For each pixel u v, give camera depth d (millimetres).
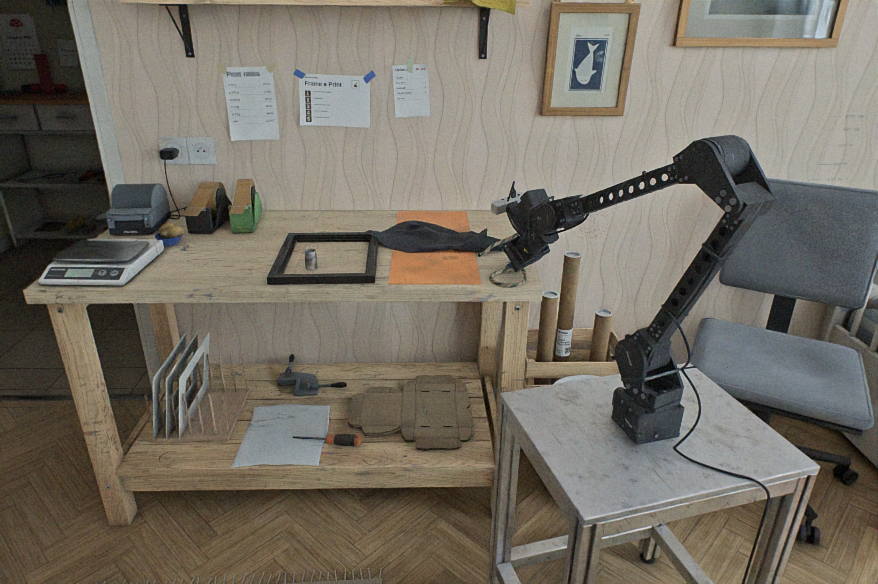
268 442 1765
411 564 1629
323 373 2112
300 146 1885
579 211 1232
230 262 1555
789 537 1169
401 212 1941
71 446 2055
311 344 2177
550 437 1170
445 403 1936
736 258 1952
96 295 1405
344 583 1566
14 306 3009
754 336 1926
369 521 1765
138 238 1711
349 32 1754
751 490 1076
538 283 1451
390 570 1611
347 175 1927
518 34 1769
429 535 1720
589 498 1024
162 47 1757
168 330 2039
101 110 1813
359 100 1832
